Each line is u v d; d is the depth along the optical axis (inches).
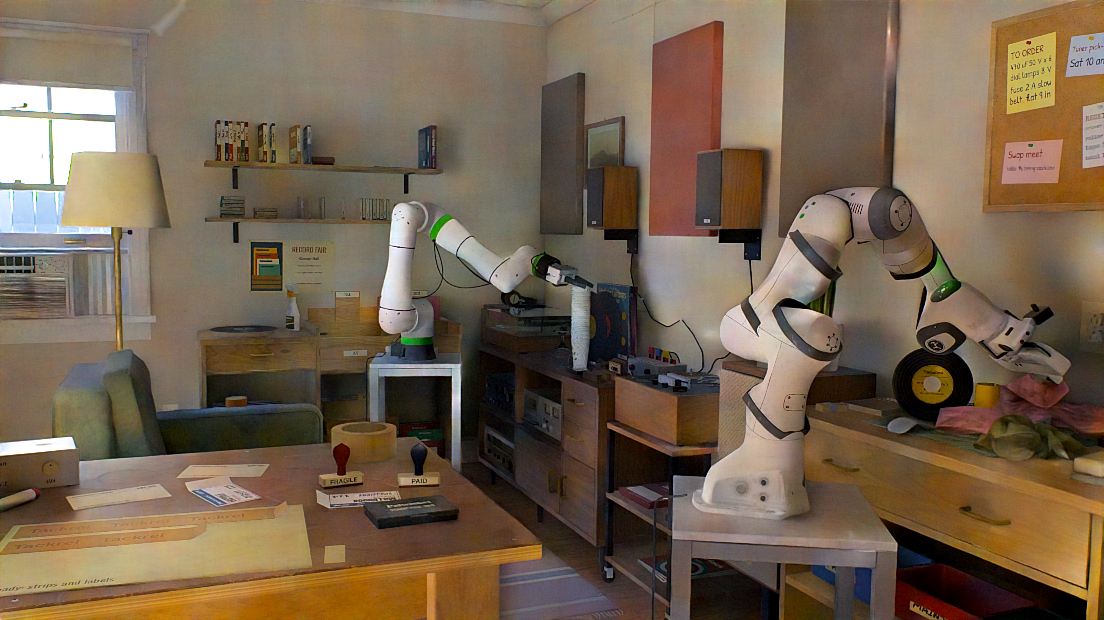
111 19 165.92
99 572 40.78
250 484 55.46
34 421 166.29
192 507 50.74
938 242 98.75
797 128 117.47
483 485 180.13
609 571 130.21
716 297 138.85
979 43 93.29
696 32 139.19
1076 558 61.72
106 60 164.43
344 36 181.68
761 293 70.32
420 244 190.80
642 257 160.17
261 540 45.24
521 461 158.95
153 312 172.40
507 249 198.16
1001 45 90.28
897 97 103.84
